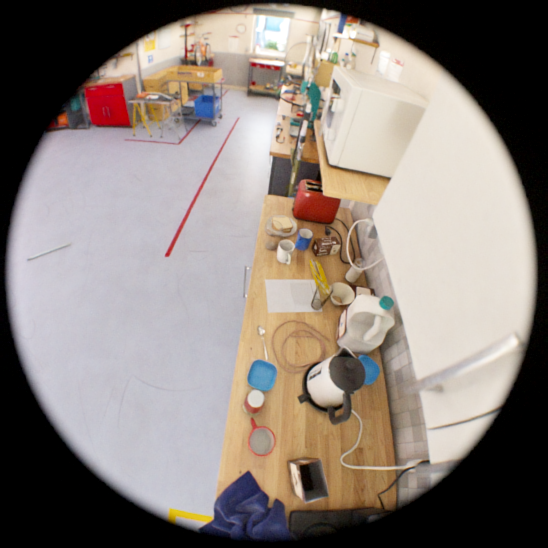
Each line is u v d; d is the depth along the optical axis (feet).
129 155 11.175
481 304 0.762
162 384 5.189
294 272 3.838
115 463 4.028
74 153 10.963
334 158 2.610
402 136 2.320
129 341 5.675
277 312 3.338
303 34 16.786
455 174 0.954
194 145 12.470
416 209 1.241
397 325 2.919
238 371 2.777
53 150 11.131
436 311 0.996
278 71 19.359
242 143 13.260
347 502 2.044
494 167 0.731
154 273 7.033
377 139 2.384
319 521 1.826
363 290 3.621
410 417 2.332
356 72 2.791
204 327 6.197
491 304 0.717
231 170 11.221
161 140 12.508
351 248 4.376
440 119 1.058
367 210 4.345
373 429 2.533
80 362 5.145
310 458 2.092
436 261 1.040
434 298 1.022
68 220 7.935
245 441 2.331
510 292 0.644
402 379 2.619
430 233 1.104
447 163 1.009
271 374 2.781
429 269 1.083
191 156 11.660
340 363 2.251
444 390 0.861
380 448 2.407
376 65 4.404
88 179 9.605
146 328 5.953
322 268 3.971
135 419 4.646
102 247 7.377
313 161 6.564
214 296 6.816
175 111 14.287
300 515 1.857
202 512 3.769
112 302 6.251
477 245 0.811
